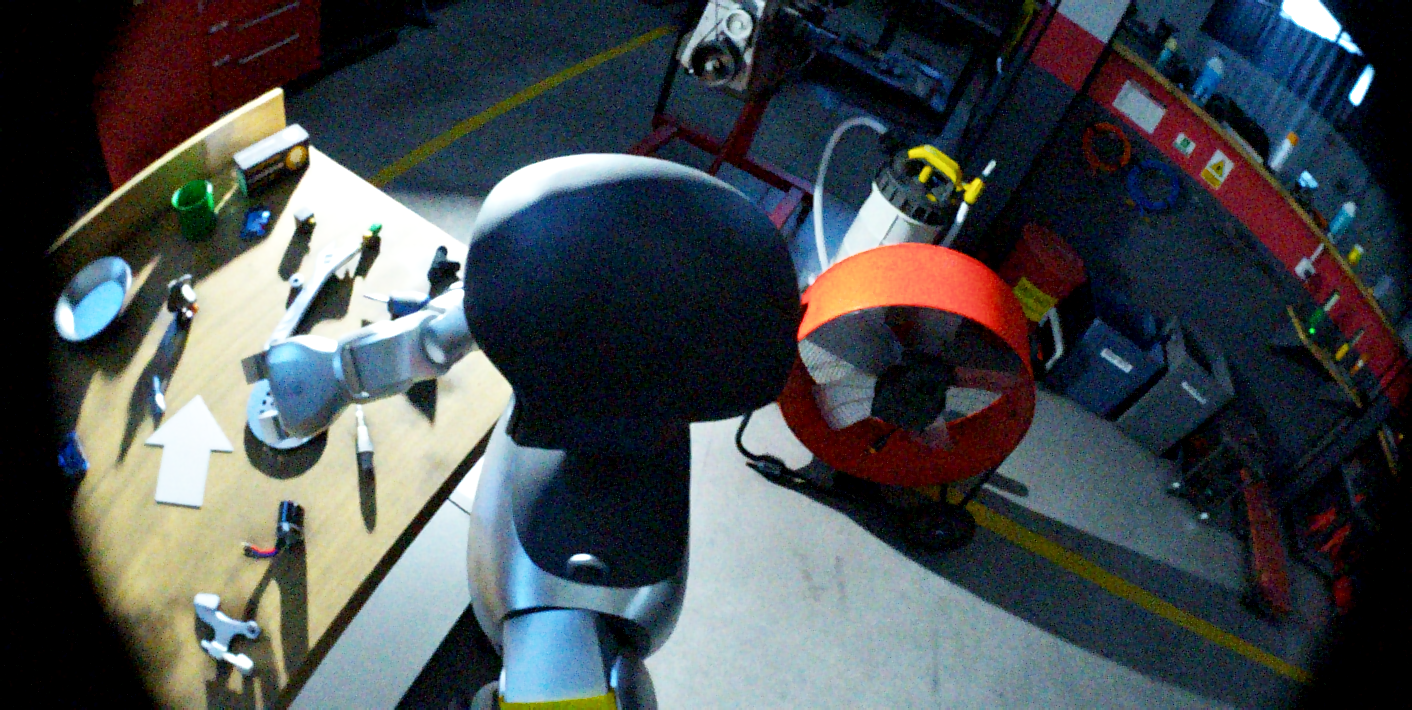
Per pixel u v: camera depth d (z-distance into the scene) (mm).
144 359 496
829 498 1758
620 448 300
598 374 213
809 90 3680
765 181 2573
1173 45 1792
